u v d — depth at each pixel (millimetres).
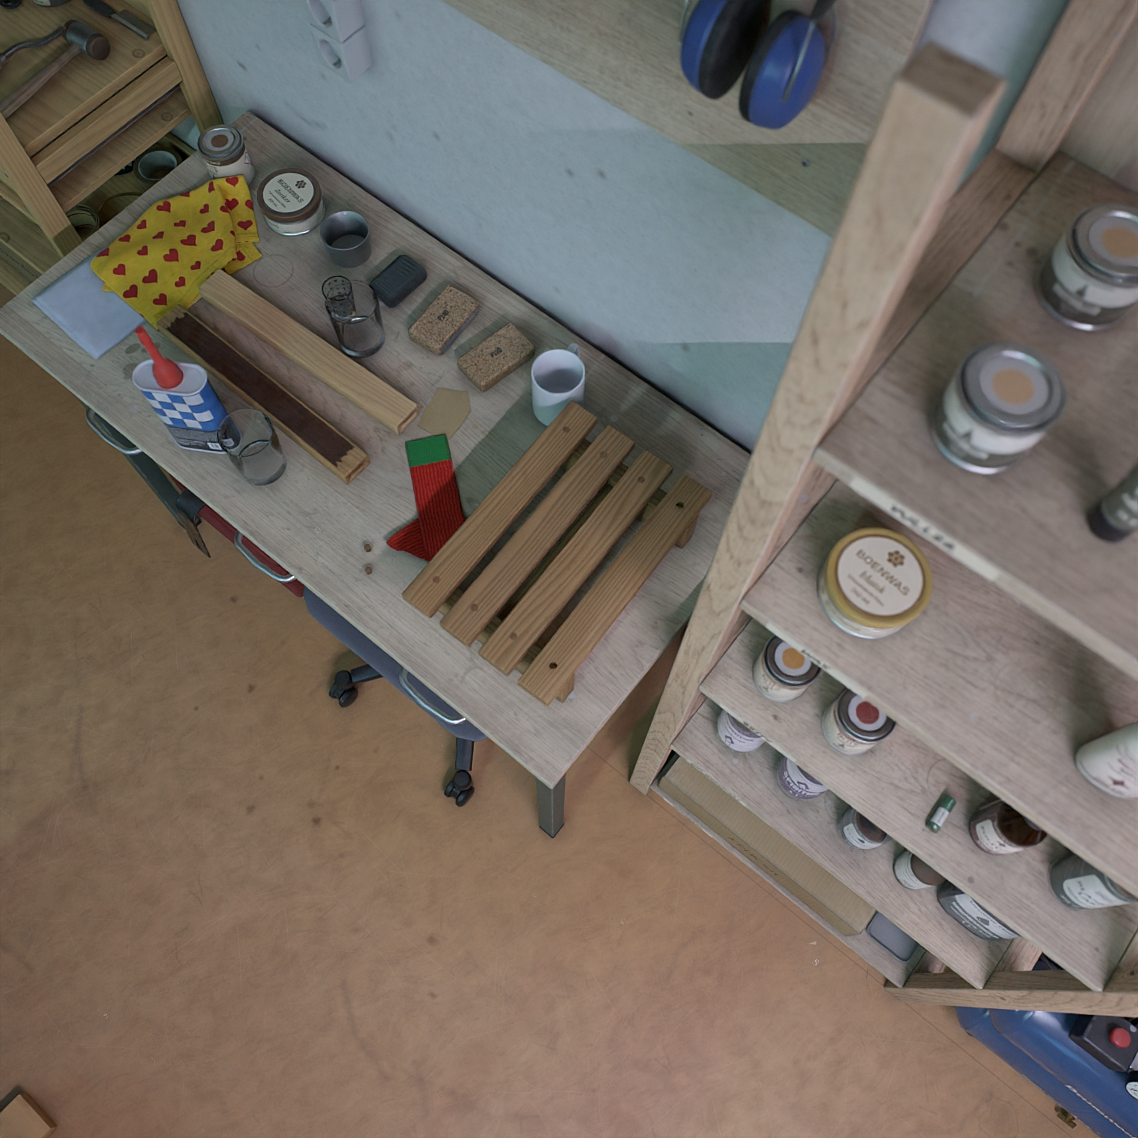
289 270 1653
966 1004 1649
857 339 618
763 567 1044
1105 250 733
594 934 2016
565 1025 1953
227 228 1663
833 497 1076
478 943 2009
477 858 2071
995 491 721
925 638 1016
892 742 1299
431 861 2068
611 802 2116
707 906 2038
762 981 1985
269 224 1678
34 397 2485
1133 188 827
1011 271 796
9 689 2202
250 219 1690
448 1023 1953
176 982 1978
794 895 1927
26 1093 1898
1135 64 754
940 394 752
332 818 2100
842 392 672
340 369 1548
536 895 2044
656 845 2083
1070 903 1206
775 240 1161
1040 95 784
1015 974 1450
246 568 2314
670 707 1496
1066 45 743
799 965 1997
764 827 1876
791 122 978
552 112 1254
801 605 1029
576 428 1436
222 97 1844
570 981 1983
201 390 1378
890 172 508
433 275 1651
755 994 1976
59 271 1650
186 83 1798
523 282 1620
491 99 1317
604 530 1375
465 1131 1883
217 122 1908
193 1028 1947
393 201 1707
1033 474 727
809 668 1257
